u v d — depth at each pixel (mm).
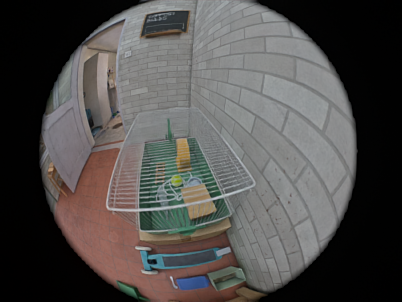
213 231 424
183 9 327
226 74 424
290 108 182
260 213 320
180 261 406
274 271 111
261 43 162
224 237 611
